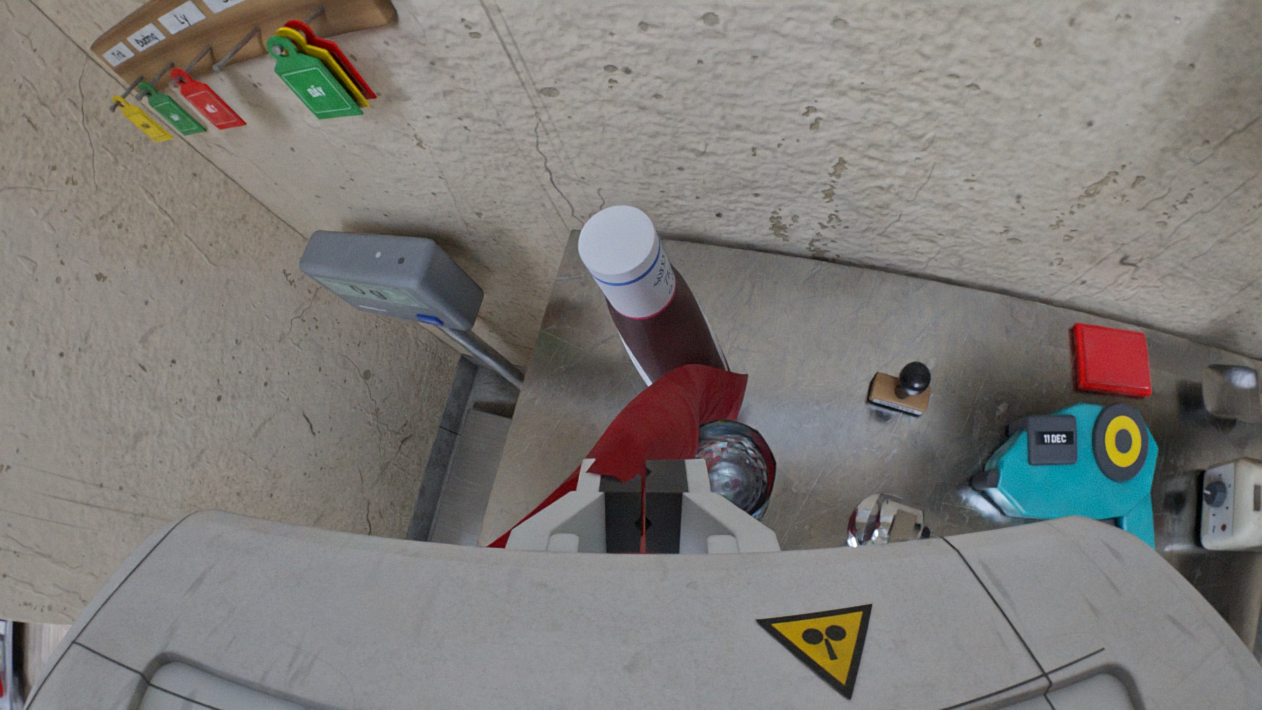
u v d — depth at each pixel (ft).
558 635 0.227
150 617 0.198
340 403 3.323
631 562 0.278
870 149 1.197
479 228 2.209
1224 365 1.056
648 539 0.406
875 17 0.845
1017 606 0.210
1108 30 0.614
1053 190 1.058
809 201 1.477
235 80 1.456
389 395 3.814
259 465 2.696
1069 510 1.096
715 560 0.277
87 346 1.617
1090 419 1.142
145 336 1.915
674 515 0.397
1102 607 0.191
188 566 0.241
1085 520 0.260
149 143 1.737
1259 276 0.857
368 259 2.050
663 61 1.129
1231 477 0.896
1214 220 0.824
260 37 1.163
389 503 3.957
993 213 1.235
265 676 0.184
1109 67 0.681
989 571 0.238
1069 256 1.252
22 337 1.296
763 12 0.925
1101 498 1.074
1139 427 1.075
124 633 0.182
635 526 0.402
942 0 0.747
